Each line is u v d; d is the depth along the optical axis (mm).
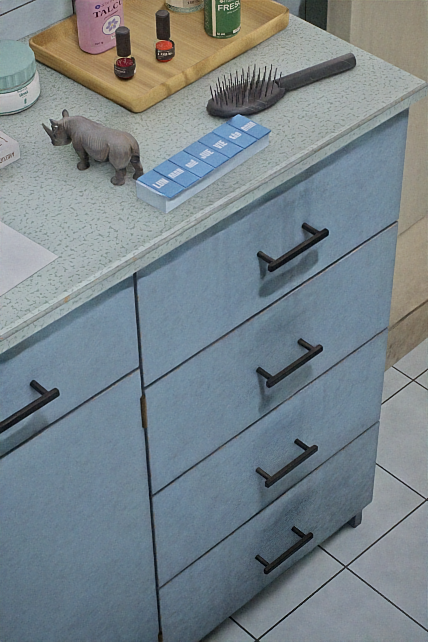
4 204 1516
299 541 2032
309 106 1645
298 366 1762
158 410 1644
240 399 1765
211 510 1856
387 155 1723
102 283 1425
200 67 1680
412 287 2472
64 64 1686
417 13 2018
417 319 2514
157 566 1830
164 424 1669
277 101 1654
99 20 1699
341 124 1616
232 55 1716
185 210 1501
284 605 2155
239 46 1718
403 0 1974
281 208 1616
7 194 1529
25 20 1771
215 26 1742
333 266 1764
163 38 1690
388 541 2244
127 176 1549
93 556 1704
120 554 1747
